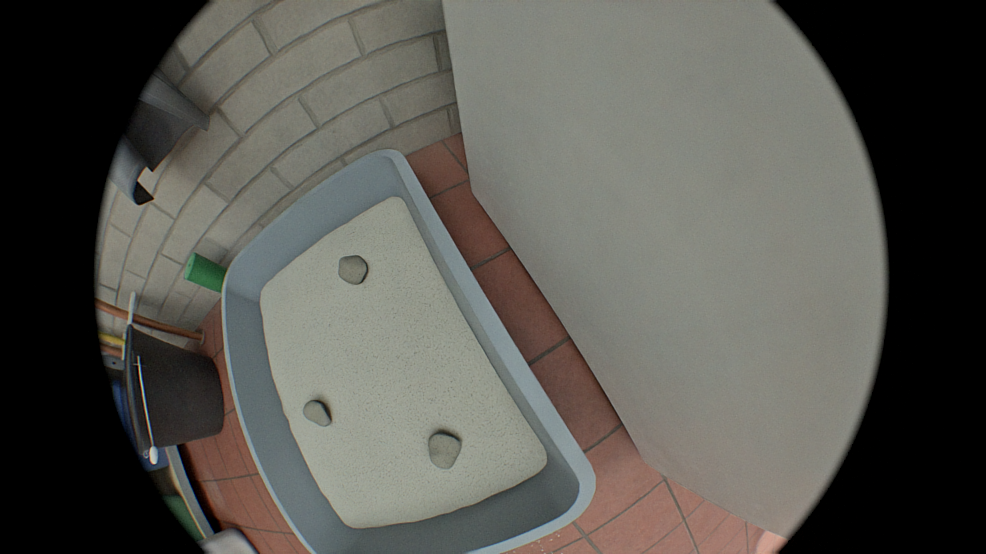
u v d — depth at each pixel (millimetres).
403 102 303
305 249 306
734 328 54
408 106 315
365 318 261
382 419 222
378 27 165
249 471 189
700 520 144
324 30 127
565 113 84
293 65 142
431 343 253
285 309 268
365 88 244
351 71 206
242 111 137
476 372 240
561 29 51
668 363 101
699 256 61
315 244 307
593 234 119
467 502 185
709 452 76
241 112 137
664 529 157
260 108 157
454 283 218
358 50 183
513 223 229
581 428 246
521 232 222
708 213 51
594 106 68
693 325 75
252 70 104
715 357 66
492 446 210
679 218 63
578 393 262
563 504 138
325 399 226
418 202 232
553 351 282
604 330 161
